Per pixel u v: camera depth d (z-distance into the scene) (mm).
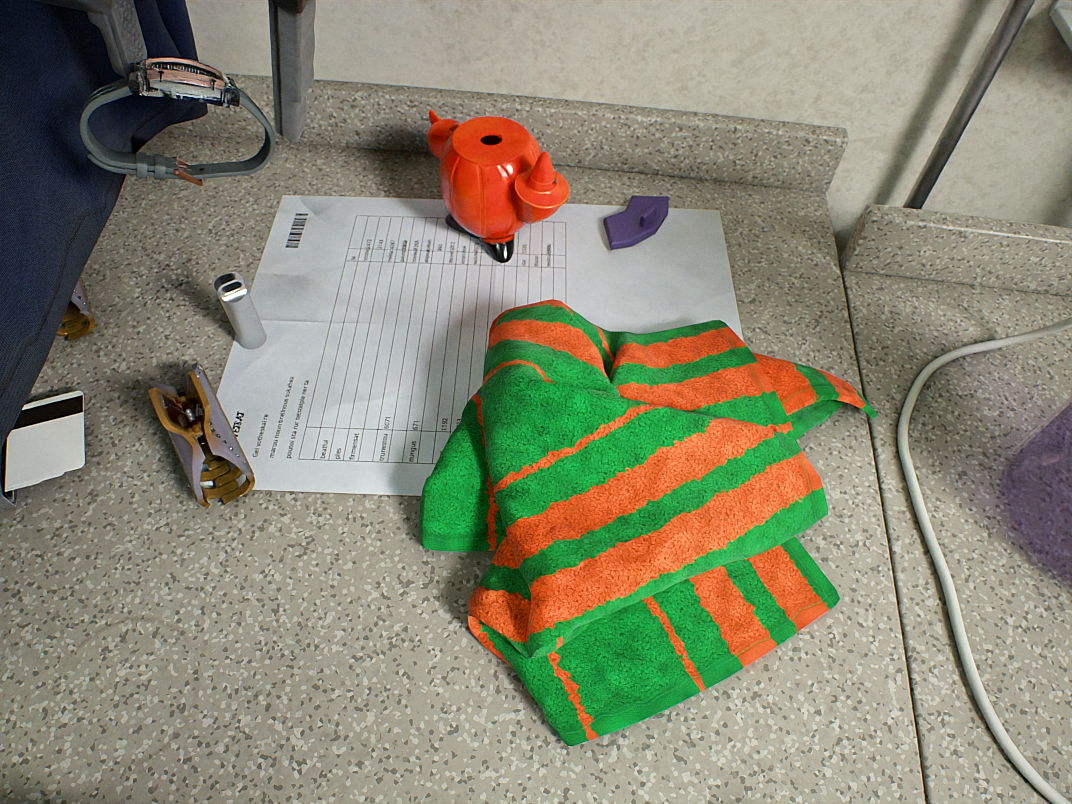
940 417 453
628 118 538
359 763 333
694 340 456
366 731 341
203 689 349
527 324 420
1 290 345
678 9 485
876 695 357
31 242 371
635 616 368
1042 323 501
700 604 375
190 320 480
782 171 560
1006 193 570
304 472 417
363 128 569
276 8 294
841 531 407
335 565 387
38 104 373
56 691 345
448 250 521
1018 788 332
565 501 372
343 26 520
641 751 340
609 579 342
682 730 346
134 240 521
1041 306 511
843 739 345
